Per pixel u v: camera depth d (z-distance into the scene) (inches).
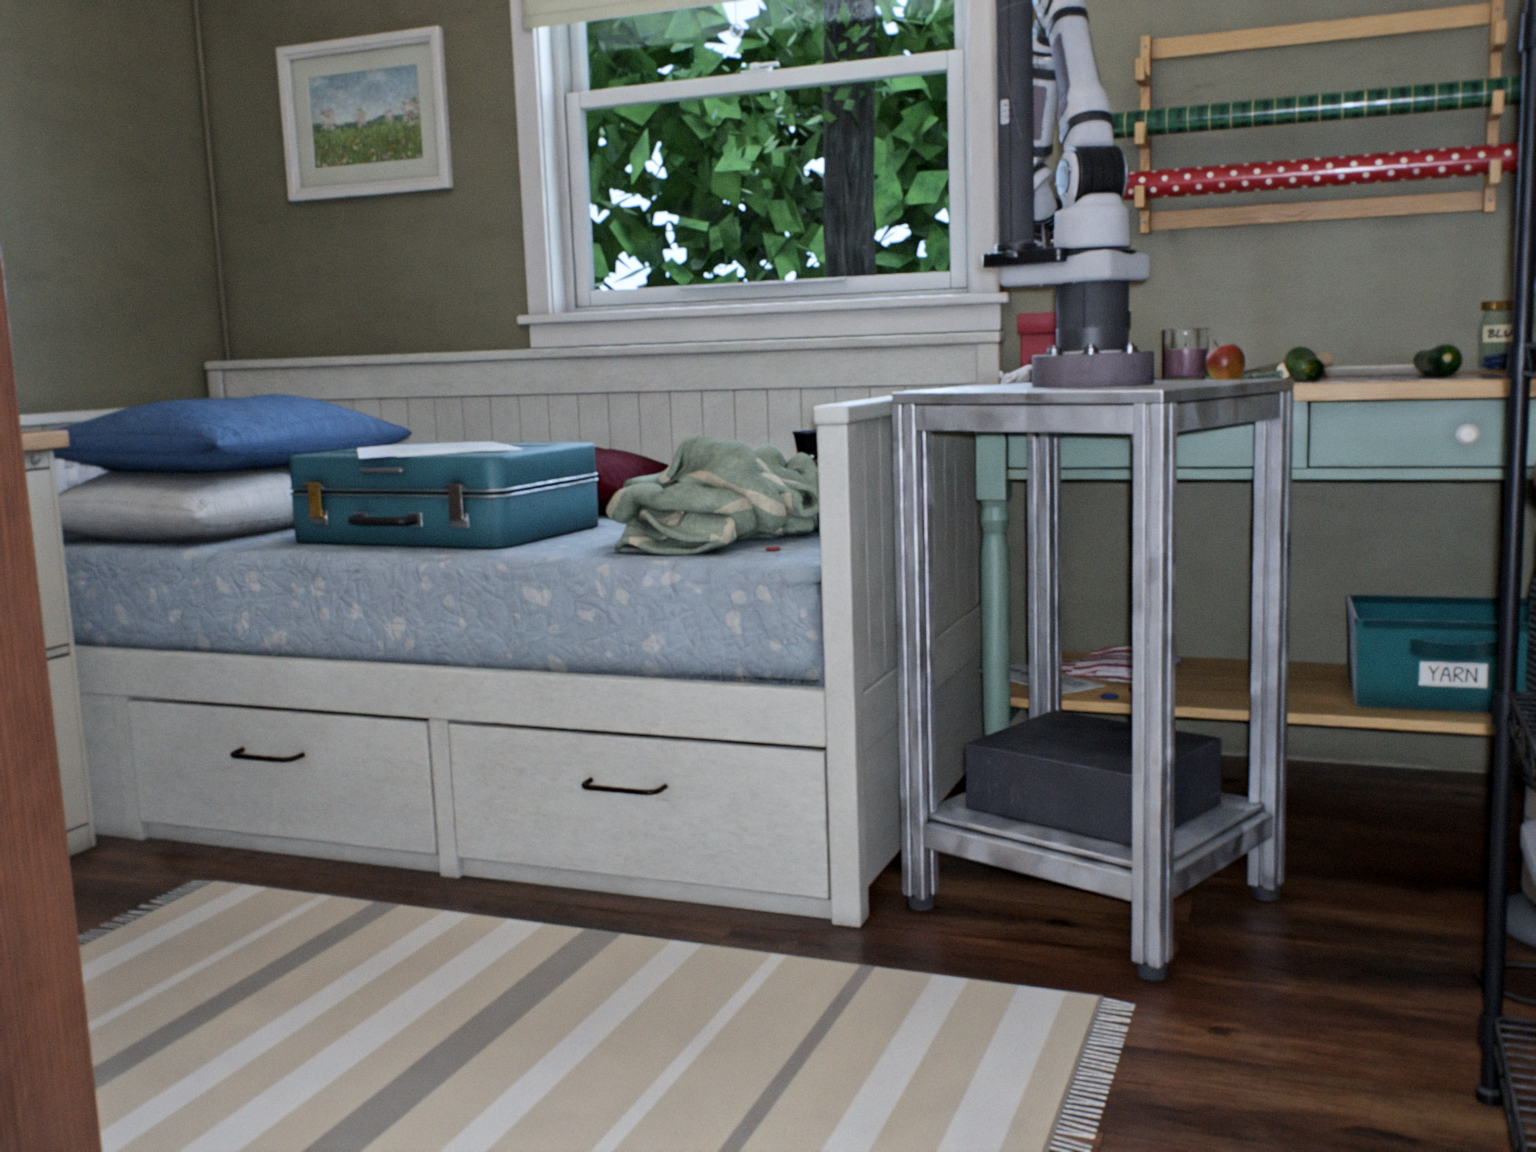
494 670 89.28
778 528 91.47
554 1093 64.37
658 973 76.52
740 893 85.50
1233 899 84.50
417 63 130.45
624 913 85.56
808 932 81.83
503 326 131.63
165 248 135.78
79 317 126.71
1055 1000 71.79
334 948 81.28
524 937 81.91
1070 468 94.21
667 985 75.02
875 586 85.16
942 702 100.41
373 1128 61.94
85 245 127.14
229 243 141.47
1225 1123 60.46
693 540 86.93
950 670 101.35
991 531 96.28
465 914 85.63
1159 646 71.02
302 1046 69.66
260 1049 69.50
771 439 120.47
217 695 97.23
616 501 91.06
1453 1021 68.69
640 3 120.71
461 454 94.75
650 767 85.62
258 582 96.01
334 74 133.88
